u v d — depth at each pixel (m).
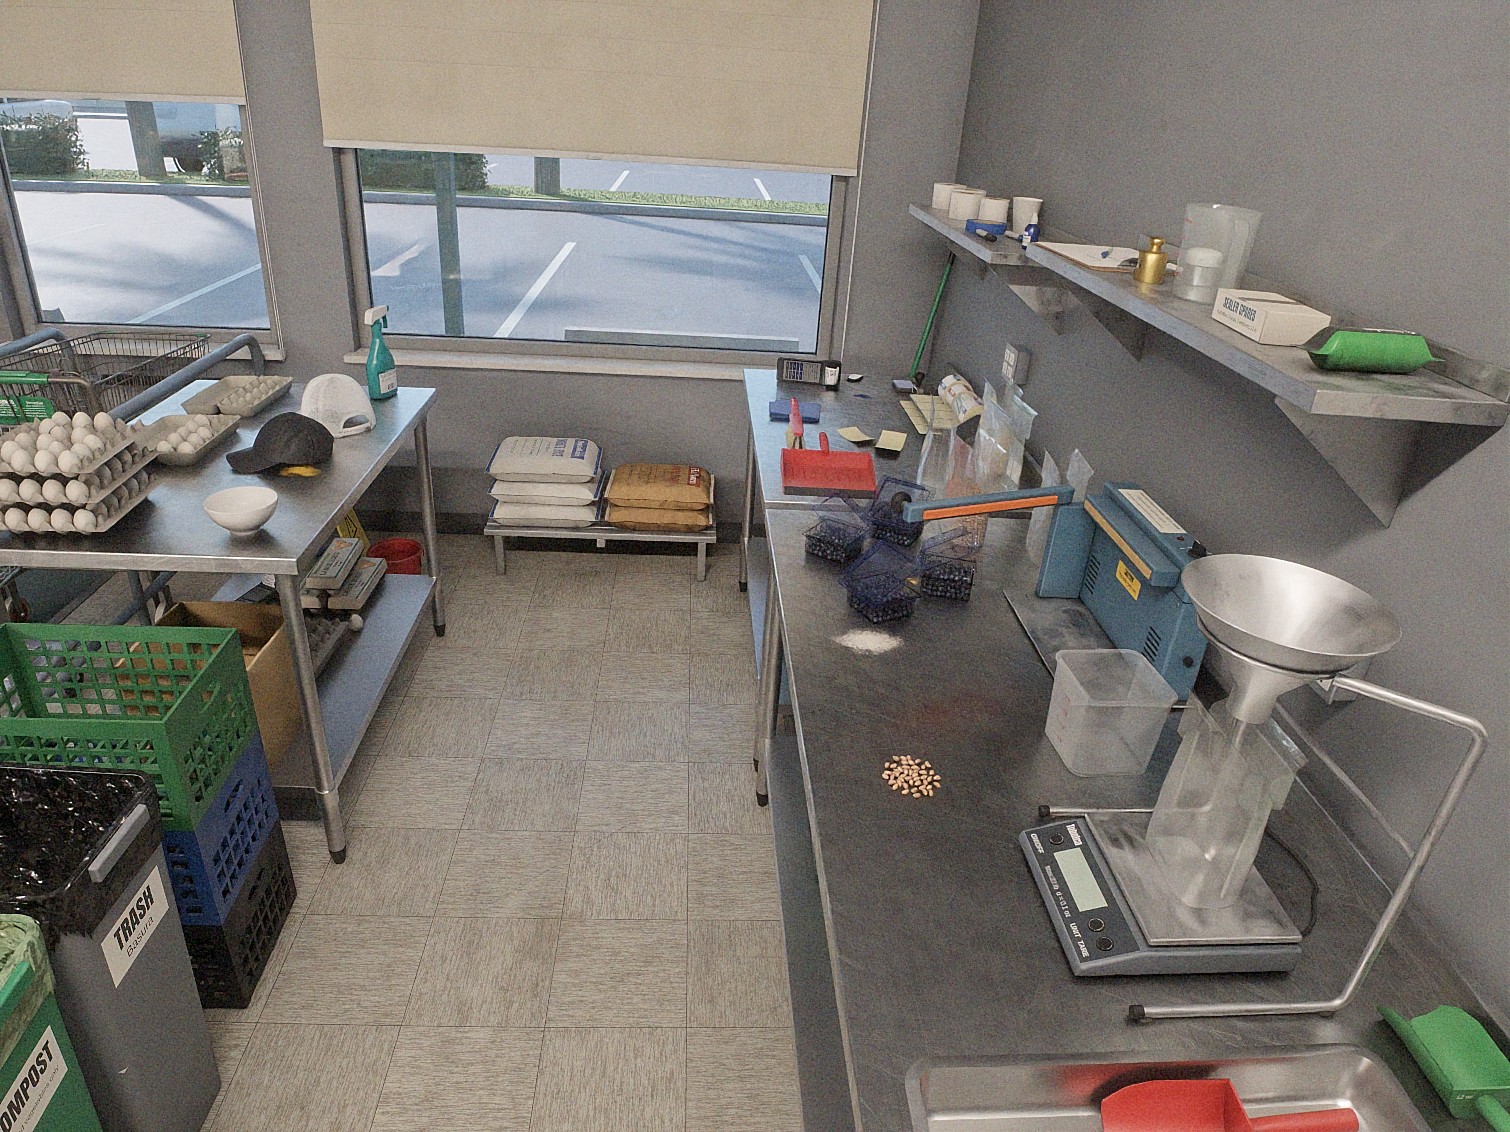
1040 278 2.456
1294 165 1.535
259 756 2.070
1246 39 1.674
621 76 3.339
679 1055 1.998
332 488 2.296
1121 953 1.139
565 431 3.955
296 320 3.681
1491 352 1.137
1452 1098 0.979
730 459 4.053
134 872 1.488
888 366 3.904
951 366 3.469
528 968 2.168
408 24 3.224
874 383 3.417
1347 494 1.397
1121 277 1.706
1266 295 1.377
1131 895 1.194
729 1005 2.118
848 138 3.476
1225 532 1.721
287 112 3.340
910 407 3.091
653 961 2.211
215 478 2.306
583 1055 1.982
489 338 3.859
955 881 1.281
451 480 4.025
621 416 3.939
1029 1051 1.054
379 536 4.067
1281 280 1.569
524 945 2.225
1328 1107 1.004
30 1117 1.243
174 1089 1.660
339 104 3.324
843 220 3.688
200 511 2.137
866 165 3.541
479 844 2.506
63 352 3.351
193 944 1.909
